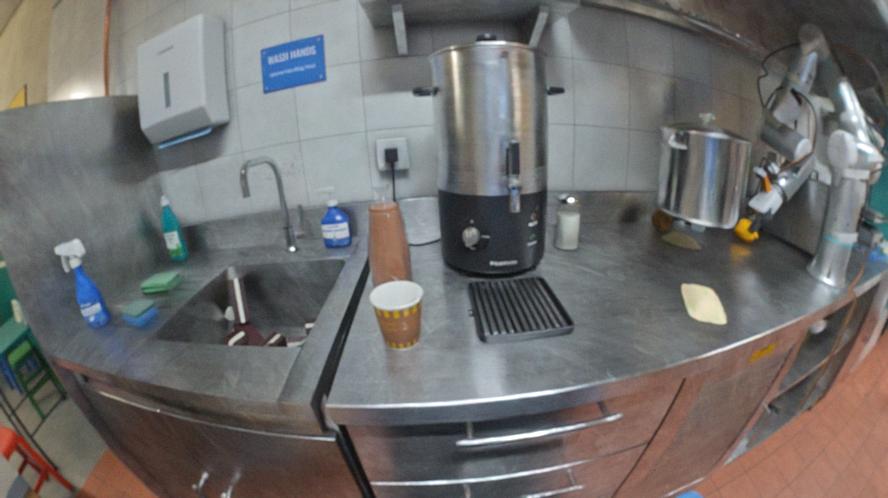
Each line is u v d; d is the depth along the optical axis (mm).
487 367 409
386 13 619
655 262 648
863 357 689
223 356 439
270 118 805
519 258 612
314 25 703
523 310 520
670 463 553
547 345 437
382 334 459
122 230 681
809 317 352
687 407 445
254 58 727
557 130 837
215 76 682
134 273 731
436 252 786
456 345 457
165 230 828
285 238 847
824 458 478
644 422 446
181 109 654
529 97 499
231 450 462
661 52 717
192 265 824
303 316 859
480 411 363
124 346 439
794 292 427
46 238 390
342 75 769
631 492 586
